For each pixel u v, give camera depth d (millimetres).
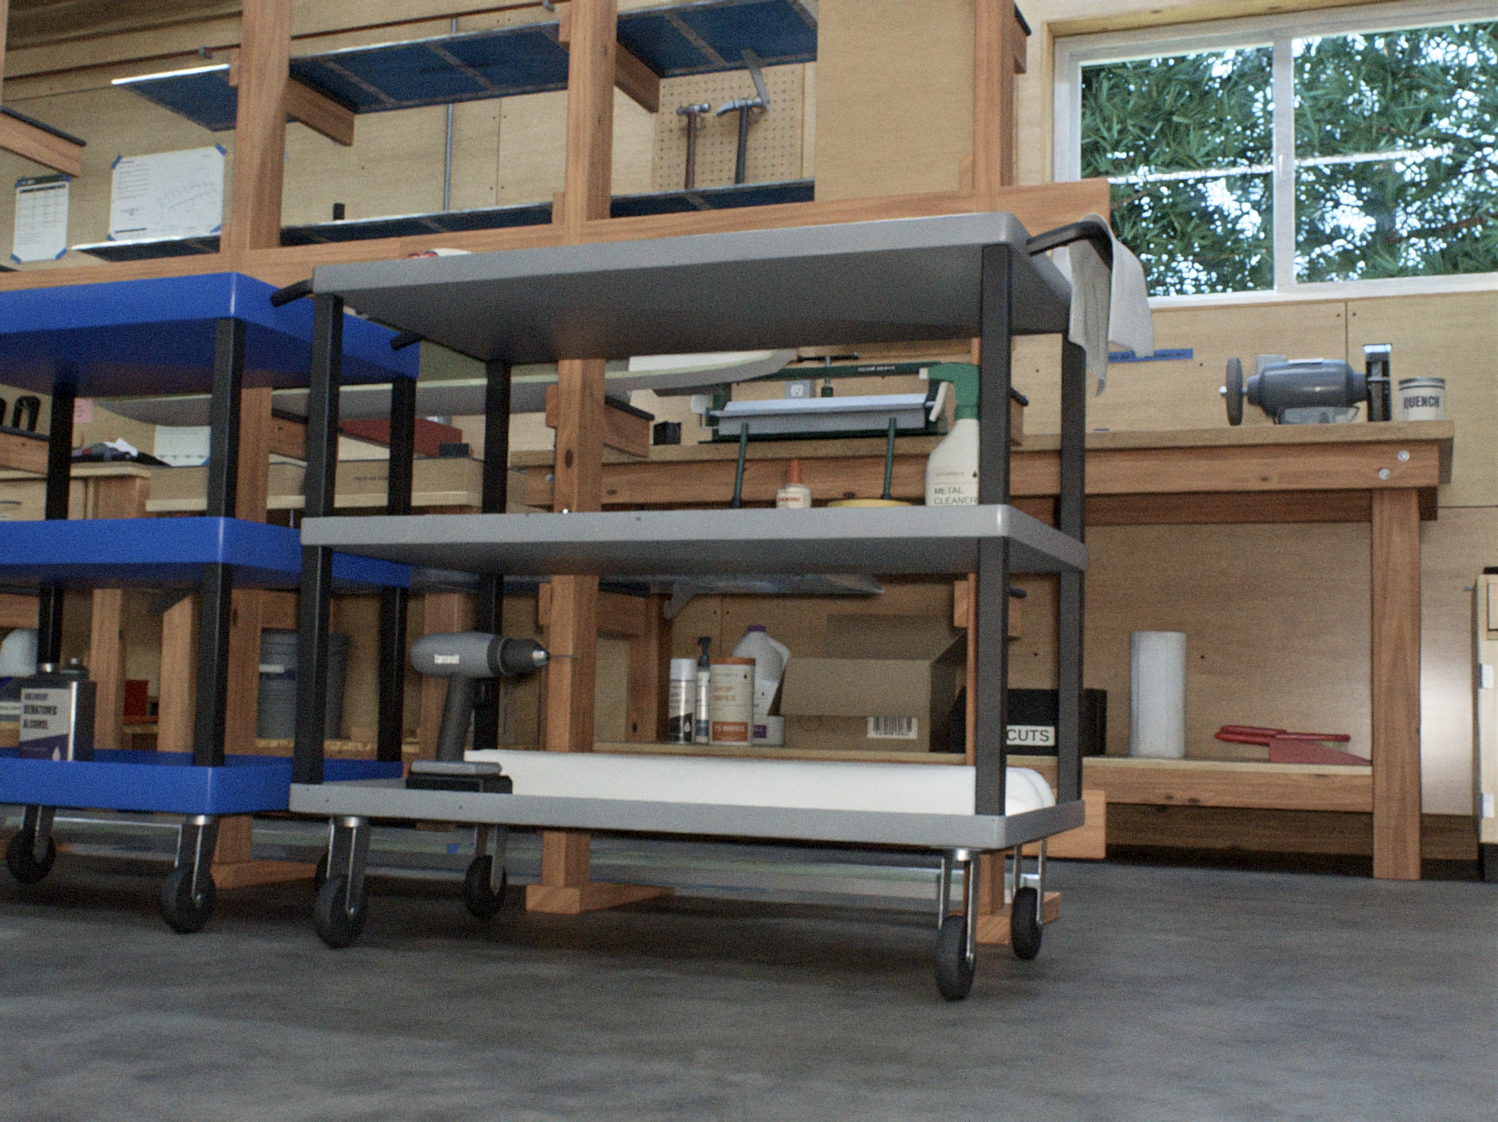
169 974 1932
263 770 2336
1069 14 4527
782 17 2806
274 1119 1280
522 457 4169
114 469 4557
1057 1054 1604
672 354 2811
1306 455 3561
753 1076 1478
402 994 1845
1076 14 4520
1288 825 4163
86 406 5560
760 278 2103
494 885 2511
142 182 5559
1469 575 4068
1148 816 4281
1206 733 4250
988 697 1882
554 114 5045
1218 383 4312
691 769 2281
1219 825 4219
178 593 3076
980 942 2383
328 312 2227
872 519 1940
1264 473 3587
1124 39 4565
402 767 2653
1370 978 2118
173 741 4465
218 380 2291
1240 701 4228
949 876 1942
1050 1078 1496
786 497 2408
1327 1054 1627
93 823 3269
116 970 1948
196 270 2949
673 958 2164
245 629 2904
